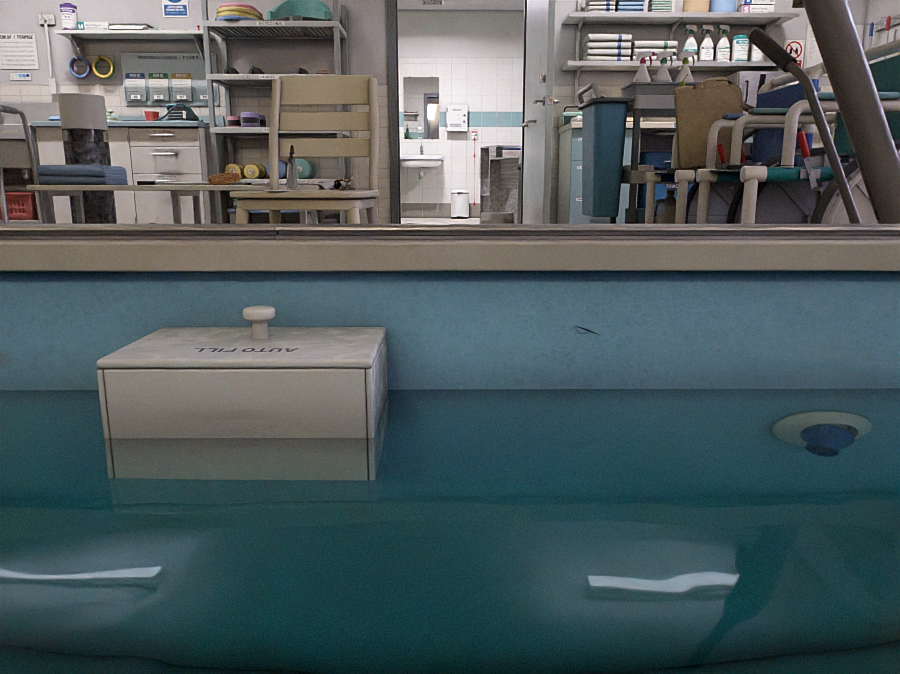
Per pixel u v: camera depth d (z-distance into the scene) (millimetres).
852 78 1032
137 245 615
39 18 5529
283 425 531
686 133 3158
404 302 640
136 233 655
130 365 520
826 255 623
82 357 648
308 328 633
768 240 643
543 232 658
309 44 5607
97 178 3738
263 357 527
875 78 2484
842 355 655
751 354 654
